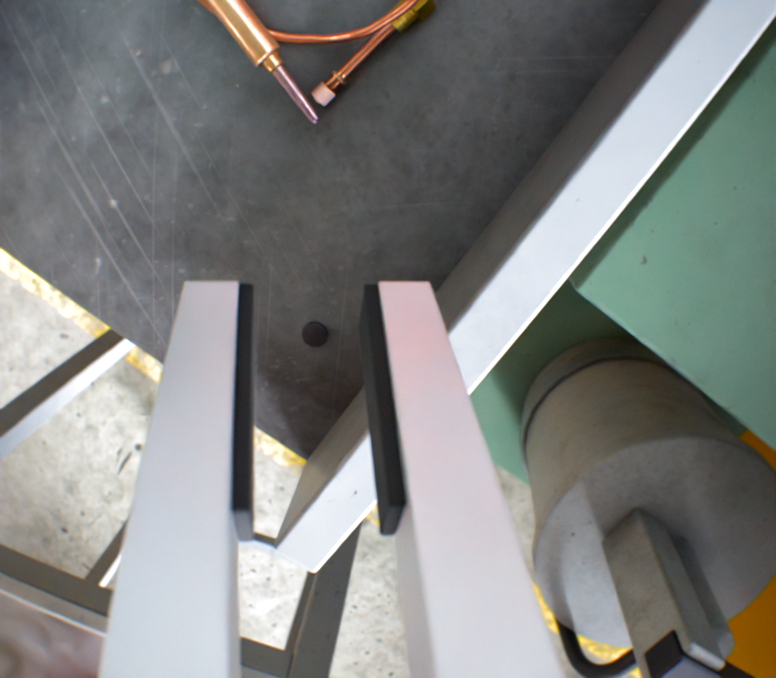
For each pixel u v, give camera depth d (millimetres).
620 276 355
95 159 234
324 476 211
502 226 204
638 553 453
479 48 211
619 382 602
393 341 82
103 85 224
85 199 239
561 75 212
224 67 219
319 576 499
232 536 67
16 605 380
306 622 451
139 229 242
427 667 60
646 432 490
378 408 77
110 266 248
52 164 235
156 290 250
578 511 502
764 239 341
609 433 526
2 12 215
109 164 234
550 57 210
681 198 338
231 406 72
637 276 355
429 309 86
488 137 222
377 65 216
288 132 226
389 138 224
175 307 252
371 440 82
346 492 206
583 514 503
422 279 241
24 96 226
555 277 176
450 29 210
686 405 550
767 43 307
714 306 357
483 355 186
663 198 338
